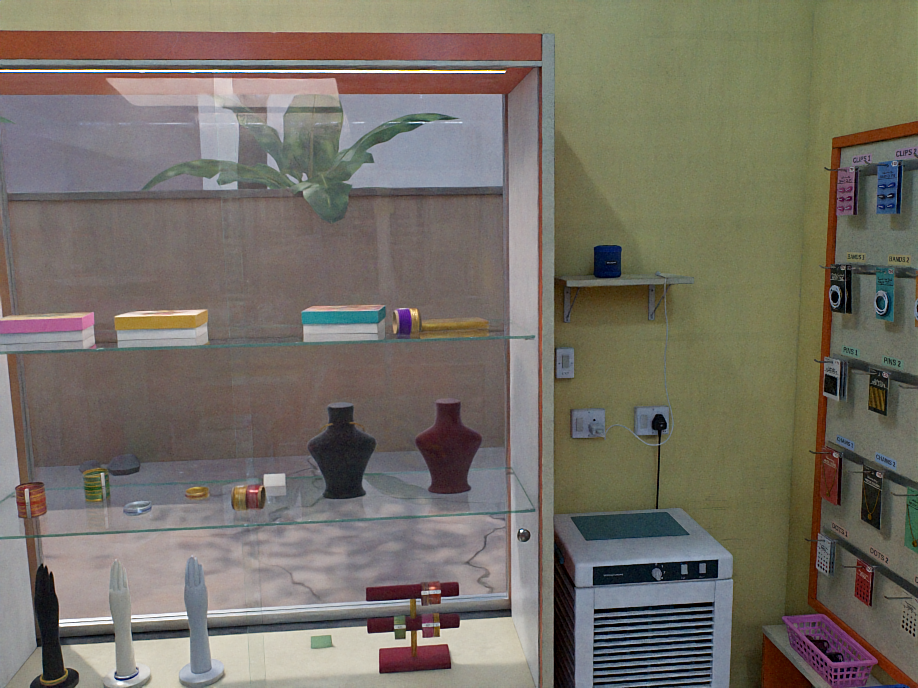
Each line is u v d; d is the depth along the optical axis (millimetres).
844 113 2170
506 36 1791
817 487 2319
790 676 2408
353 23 2186
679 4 2264
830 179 2204
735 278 2400
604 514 2405
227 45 1737
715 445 2474
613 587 2078
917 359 1884
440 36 1777
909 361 1913
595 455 2441
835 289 2112
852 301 2136
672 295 2389
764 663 2394
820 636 2279
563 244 2334
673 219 2355
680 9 2266
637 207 2339
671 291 2387
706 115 2318
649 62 2280
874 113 2040
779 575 2563
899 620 1981
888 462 2004
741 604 2565
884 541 2031
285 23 2169
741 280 2403
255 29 2163
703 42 2286
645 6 2255
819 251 2315
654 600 2094
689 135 2322
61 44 1704
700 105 2312
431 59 1783
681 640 2121
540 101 1837
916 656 1921
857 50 2103
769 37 2302
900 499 1962
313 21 2175
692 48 2286
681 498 2490
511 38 1793
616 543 2184
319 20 2176
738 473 2496
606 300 2372
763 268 2404
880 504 1990
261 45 1744
